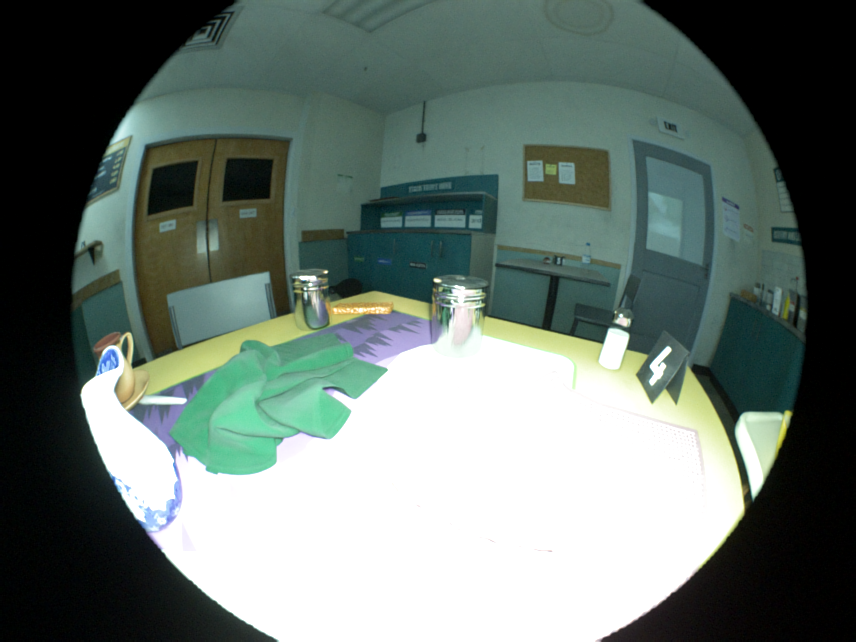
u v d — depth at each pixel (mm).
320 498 97
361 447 146
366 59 1162
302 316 329
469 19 667
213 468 77
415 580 54
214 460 83
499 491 107
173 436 72
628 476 100
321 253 2350
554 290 1587
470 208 2218
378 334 341
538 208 1877
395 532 83
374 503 102
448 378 239
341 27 632
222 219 1459
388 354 286
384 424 172
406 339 330
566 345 331
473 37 895
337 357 243
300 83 1275
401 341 323
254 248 1870
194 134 741
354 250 2538
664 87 525
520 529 70
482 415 185
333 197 2284
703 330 1132
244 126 1189
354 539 74
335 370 231
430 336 344
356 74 1386
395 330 359
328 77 1324
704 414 121
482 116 1849
